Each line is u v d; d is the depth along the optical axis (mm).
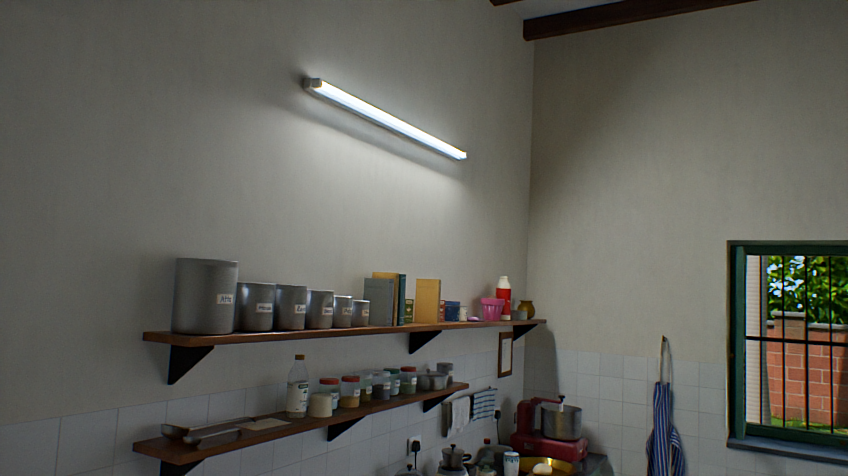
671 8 3715
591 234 4059
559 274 4142
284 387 2135
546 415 3651
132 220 1629
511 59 4024
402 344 2820
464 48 3405
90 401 1526
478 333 3553
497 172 3810
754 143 3620
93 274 1534
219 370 1883
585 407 3960
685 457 3631
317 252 2293
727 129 3704
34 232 1412
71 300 1486
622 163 4004
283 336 1849
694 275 3711
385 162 2701
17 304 1379
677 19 3923
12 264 1370
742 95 3681
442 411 3160
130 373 1622
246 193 1983
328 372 2347
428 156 3041
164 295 1714
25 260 1394
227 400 1911
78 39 1503
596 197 4068
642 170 3934
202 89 1831
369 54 2596
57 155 1458
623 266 3932
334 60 2387
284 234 2138
